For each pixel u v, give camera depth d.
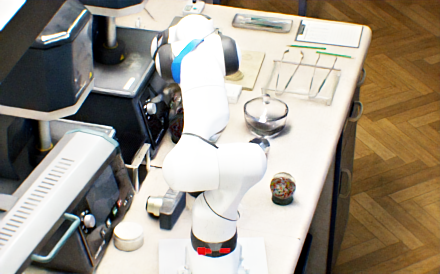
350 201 5.155
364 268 4.789
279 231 3.434
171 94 3.858
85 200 3.227
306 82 4.103
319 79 4.121
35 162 3.269
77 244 3.187
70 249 3.201
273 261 3.324
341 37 4.355
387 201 5.158
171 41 3.417
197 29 3.270
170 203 3.402
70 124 3.459
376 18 6.508
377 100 5.824
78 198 2.497
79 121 3.691
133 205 3.523
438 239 4.945
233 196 3.067
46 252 3.229
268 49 4.283
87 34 3.113
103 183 3.336
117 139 3.616
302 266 4.543
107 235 3.336
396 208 5.117
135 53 3.796
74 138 2.628
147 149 3.601
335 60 4.152
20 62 3.012
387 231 4.987
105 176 3.351
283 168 3.688
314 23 4.437
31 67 3.011
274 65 4.176
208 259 3.140
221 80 3.114
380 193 5.204
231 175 3.031
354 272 4.768
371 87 5.921
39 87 3.037
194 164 3.012
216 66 3.121
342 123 3.943
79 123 3.458
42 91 3.042
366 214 5.081
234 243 3.161
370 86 5.929
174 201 3.415
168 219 3.401
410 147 5.497
